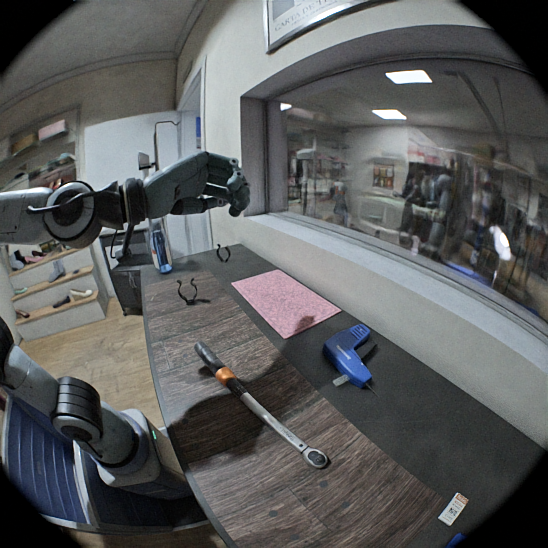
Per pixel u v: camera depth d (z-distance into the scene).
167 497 0.373
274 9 0.278
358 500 0.129
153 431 0.452
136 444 0.330
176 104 1.648
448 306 0.278
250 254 0.841
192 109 1.703
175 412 0.263
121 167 1.603
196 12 0.646
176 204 0.277
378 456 0.183
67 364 1.134
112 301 2.063
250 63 0.505
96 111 1.228
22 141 0.673
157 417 0.955
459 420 0.184
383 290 0.394
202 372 0.343
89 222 0.176
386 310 0.396
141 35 0.753
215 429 0.244
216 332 0.442
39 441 0.254
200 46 0.814
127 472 0.263
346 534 0.083
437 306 0.289
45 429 0.346
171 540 0.258
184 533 0.323
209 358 0.340
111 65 0.991
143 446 0.339
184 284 0.632
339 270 0.493
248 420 0.262
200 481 0.165
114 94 1.244
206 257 0.825
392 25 0.127
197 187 0.302
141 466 0.301
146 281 0.653
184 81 1.248
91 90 1.043
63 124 0.943
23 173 0.858
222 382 0.307
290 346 0.405
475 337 0.222
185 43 1.080
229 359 0.375
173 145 1.782
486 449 0.103
